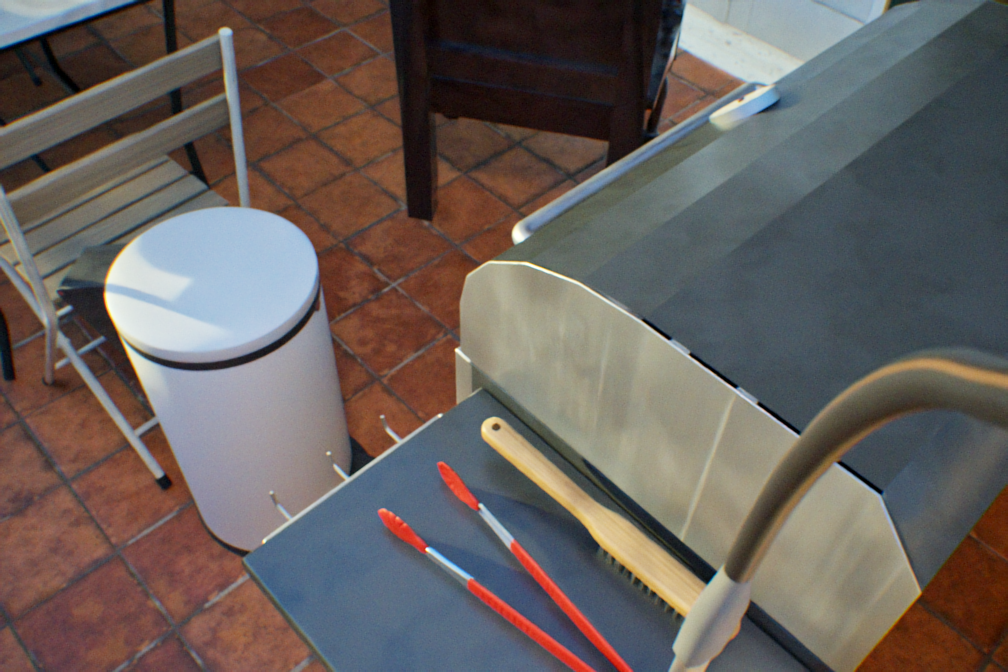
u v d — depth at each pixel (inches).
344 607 27.77
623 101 74.88
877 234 27.00
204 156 96.10
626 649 27.22
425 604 27.93
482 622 27.61
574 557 29.18
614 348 25.86
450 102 80.38
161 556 65.36
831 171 28.98
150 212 63.25
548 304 27.27
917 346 24.05
